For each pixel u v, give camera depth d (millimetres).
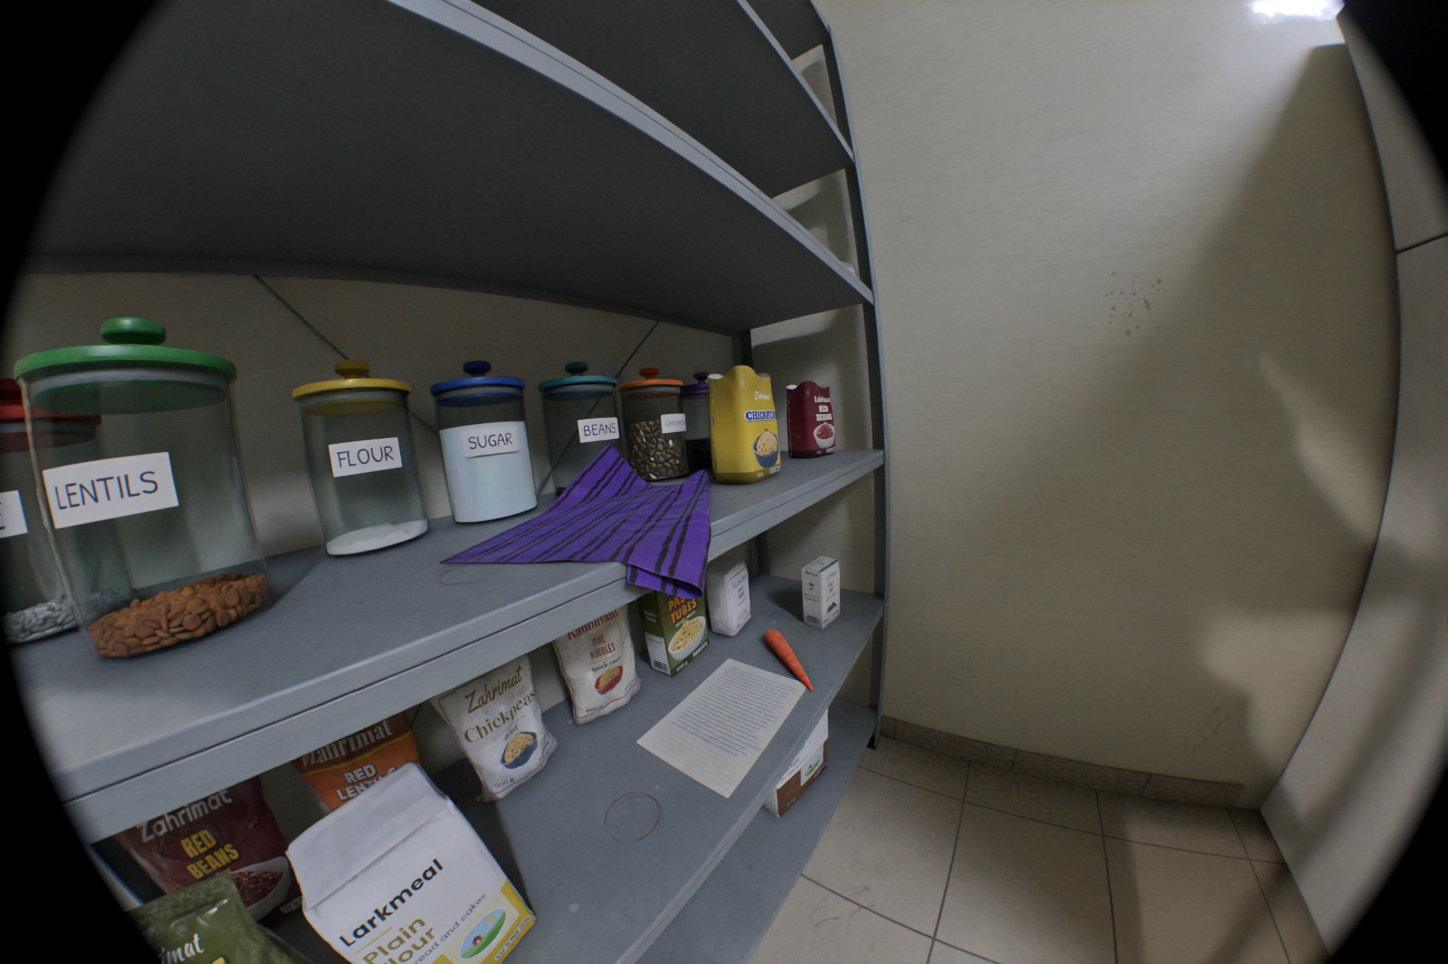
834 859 575
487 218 290
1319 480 294
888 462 757
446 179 220
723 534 298
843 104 641
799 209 798
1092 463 549
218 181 114
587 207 313
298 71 87
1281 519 342
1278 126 219
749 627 744
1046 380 576
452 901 148
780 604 833
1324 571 291
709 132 553
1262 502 363
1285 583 339
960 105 534
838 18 604
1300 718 302
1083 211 468
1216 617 422
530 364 510
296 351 262
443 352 403
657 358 728
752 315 781
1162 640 488
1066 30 369
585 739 446
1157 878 331
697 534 255
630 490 466
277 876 133
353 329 310
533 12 266
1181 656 464
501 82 151
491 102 163
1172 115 323
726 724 476
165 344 154
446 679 129
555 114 189
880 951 383
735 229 401
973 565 715
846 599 822
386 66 111
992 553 688
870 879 519
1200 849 334
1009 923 371
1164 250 402
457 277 389
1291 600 331
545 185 265
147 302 134
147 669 62
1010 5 405
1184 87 293
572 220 331
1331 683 256
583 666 475
